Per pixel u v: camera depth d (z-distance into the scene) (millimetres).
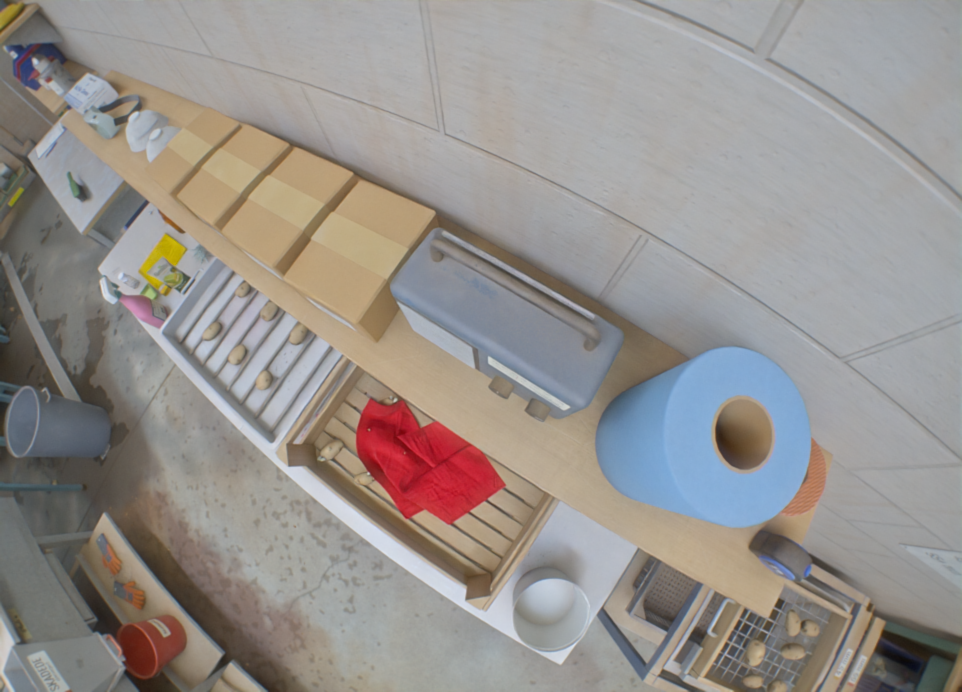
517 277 381
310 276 458
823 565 960
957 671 538
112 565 1415
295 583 1643
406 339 520
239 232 489
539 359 353
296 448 861
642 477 322
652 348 495
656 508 430
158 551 1697
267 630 1562
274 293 555
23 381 2095
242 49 445
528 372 354
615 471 395
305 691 1452
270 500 1783
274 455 983
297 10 325
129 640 1169
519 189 412
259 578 1653
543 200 404
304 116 536
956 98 94
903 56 102
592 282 488
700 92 200
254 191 511
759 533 398
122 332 2154
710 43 169
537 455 462
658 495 306
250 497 1790
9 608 798
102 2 499
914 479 326
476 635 1535
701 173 252
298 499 1781
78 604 1125
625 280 438
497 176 414
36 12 751
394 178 559
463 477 924
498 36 251
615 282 455
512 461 462
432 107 369
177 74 651
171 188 534
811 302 272
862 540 586
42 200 2752
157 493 1806
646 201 314
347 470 963
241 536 1725
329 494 945
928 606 614
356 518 922
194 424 1929
